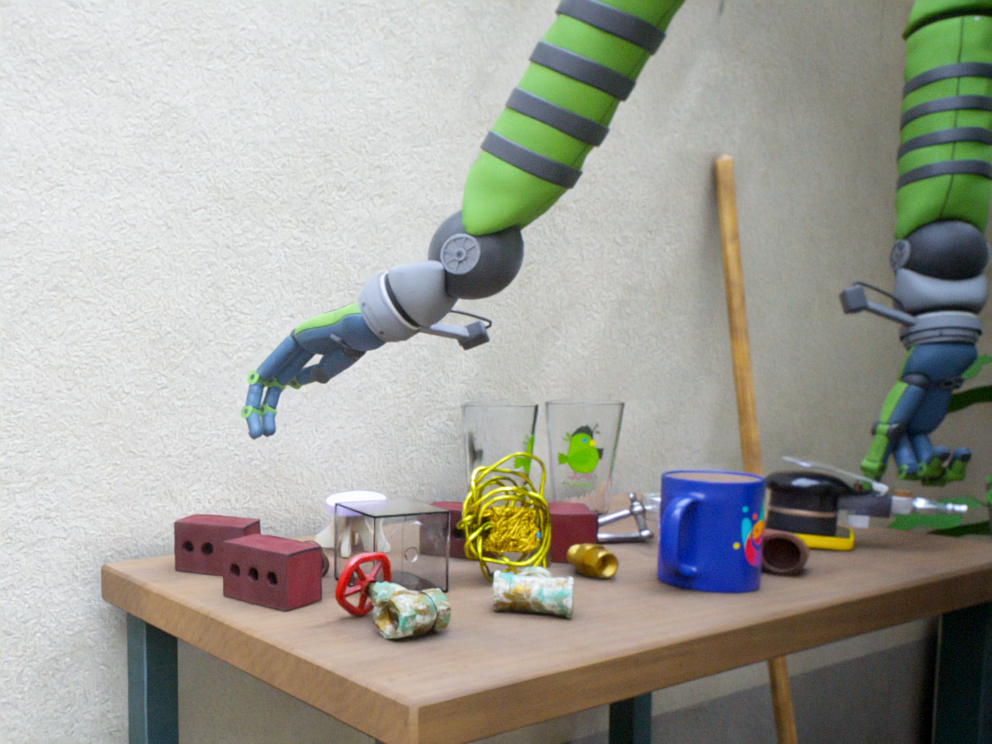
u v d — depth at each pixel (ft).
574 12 2.444
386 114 3.881
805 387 5.555
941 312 3.528
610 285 4.662
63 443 3.318
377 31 3.816
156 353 3.466
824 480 3.530
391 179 3.929
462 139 4.097
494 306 4.296
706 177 4.925
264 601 2.800
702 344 5.059
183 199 3.459
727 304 4.910
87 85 3.236
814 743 5.968
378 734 2.178
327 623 2.639
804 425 5.590
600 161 4.533
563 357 4.553
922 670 6.527
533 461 4.525
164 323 3.470
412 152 3.969
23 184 3.158
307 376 3.277
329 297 3.833
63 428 3.313
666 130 4.736
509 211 2.598
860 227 5.645
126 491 3.461
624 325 4.743
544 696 2.283
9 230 3.149
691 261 4.942
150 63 3.343
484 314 4.270
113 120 3.295
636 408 4.854
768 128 5.127
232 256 3.587
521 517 3.030
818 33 5.241
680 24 4.698
